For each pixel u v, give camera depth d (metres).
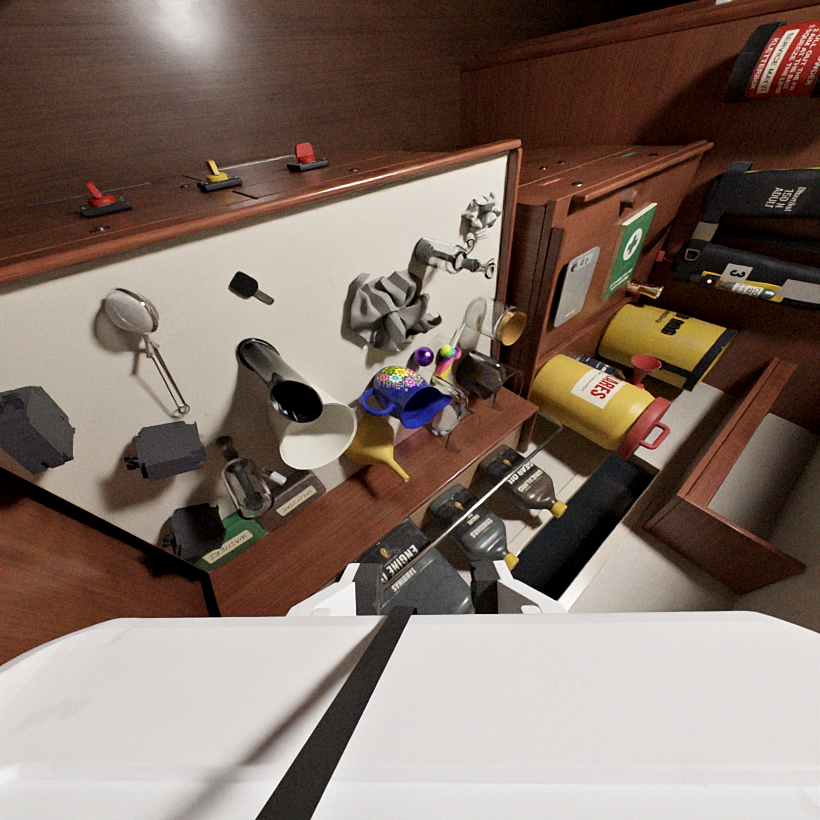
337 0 0.914
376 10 0.980
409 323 0.546
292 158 0.874
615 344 1.062
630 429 0.745
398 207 0.467
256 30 0.845
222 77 0.850
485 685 0.064
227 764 0.051
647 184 0.737
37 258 0.268
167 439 0.392
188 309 0.367
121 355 0.349
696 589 0.716
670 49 0.808
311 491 0.628
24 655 0.074
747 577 0.649
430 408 0.611
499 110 1.198
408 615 0.084
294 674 0.068
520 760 0.050
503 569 0.124
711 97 0.797
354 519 0.659
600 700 0.060
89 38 0.696
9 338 0.291
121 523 0.448
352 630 0.081
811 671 0.064
